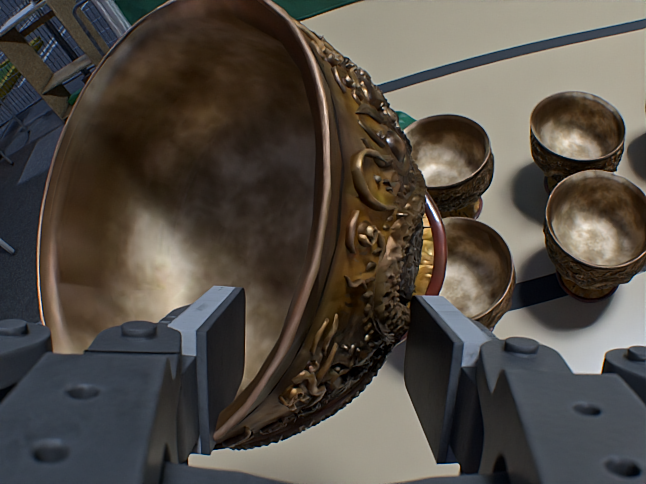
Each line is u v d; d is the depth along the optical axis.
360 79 0.091
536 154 0.454
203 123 0.149
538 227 0.495
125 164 0.144
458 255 0.452
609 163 0.407
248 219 0.154
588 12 0.670
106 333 0.060
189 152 0.154
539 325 0.436
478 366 0.061
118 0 0.865
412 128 0.509
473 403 0.062
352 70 0.089
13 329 0.053
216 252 0.158
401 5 0.859
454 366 0.069
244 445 0.098
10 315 2.238
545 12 0.705
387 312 0.085
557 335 0.423
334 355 0.083
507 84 0.635
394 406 0.446
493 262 0.428
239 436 0.085
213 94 0.141
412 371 0.098
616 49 0.600
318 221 0.067
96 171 0.136
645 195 0.358
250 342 0.142
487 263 0.435
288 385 0.078
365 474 0.416
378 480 0.409
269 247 0.148
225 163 0.156
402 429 0.430
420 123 0.508
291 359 0.074
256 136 0.149
